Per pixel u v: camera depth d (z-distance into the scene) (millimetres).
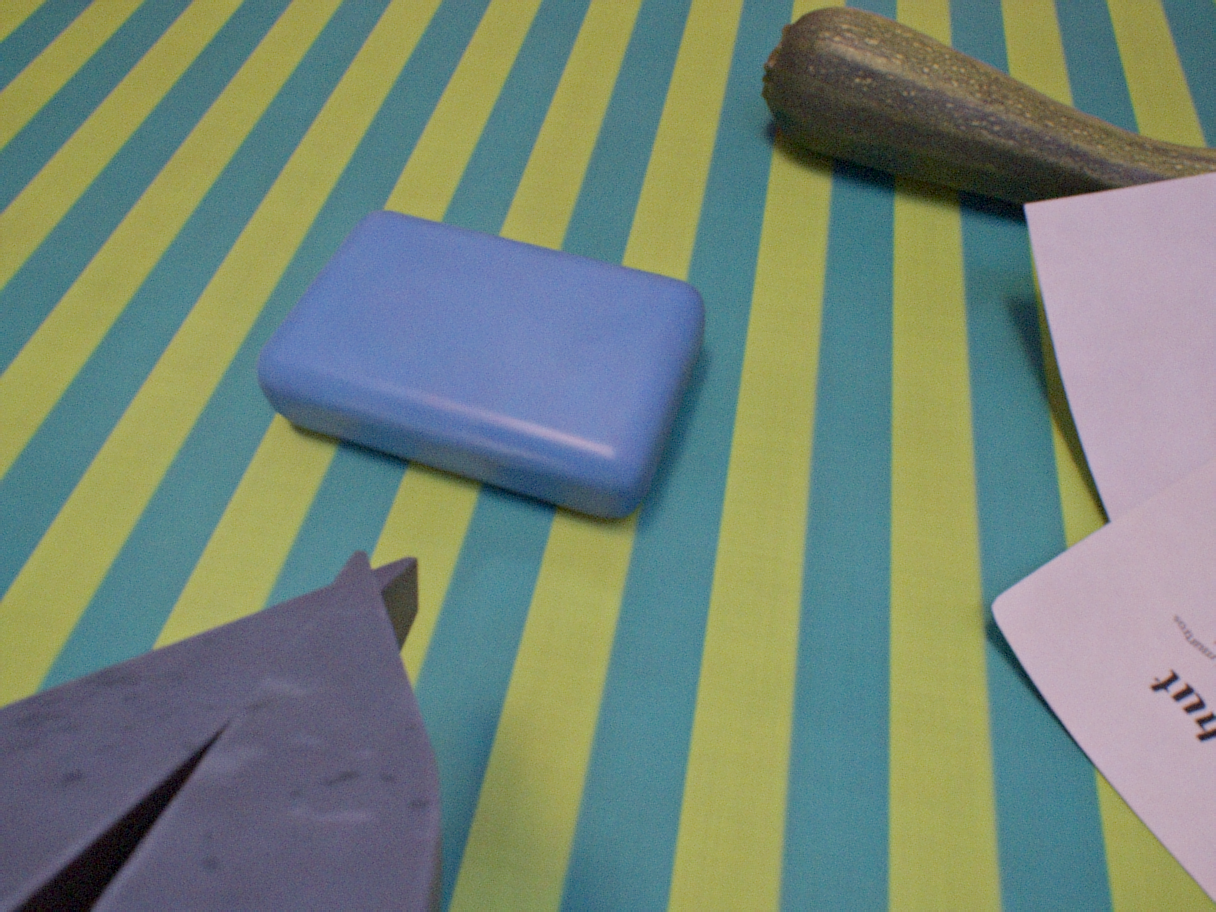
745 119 262
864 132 226
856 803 148
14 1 309
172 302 221
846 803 148
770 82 237
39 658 166
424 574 175
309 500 186
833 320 213
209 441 195
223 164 253
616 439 163
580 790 150
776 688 160
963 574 173
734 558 176
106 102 272
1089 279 189
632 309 183
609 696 160
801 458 190
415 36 292
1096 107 262
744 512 182
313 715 69
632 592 172
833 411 197
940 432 193
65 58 287
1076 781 150
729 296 219
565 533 180
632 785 151
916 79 216
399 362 175
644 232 233
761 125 260
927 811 147
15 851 50
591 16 297
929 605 169
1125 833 145
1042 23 289
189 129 264
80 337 215
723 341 210
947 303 216
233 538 181
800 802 149
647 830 146
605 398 169
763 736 155
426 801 58
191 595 173
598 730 156
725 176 246
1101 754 151
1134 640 162
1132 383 184
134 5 306
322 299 186
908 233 231
